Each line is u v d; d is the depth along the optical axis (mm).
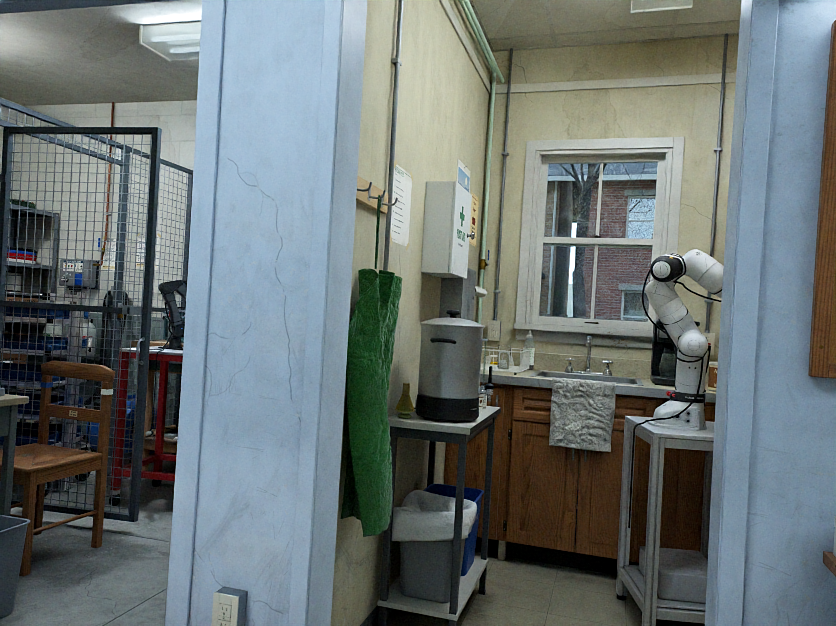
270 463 1663
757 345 1354
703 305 3514
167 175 5193
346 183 1700
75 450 3133
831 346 1305
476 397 2410
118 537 3274
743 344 1350
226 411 1702
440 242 2719
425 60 2640
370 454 1991
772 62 1346
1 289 3524
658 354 3328
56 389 5106
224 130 1718
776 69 1354
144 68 4510
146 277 3330
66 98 5313
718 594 1358
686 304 3538
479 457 3253
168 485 4239
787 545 1333
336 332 1691
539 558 3254
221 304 1712
